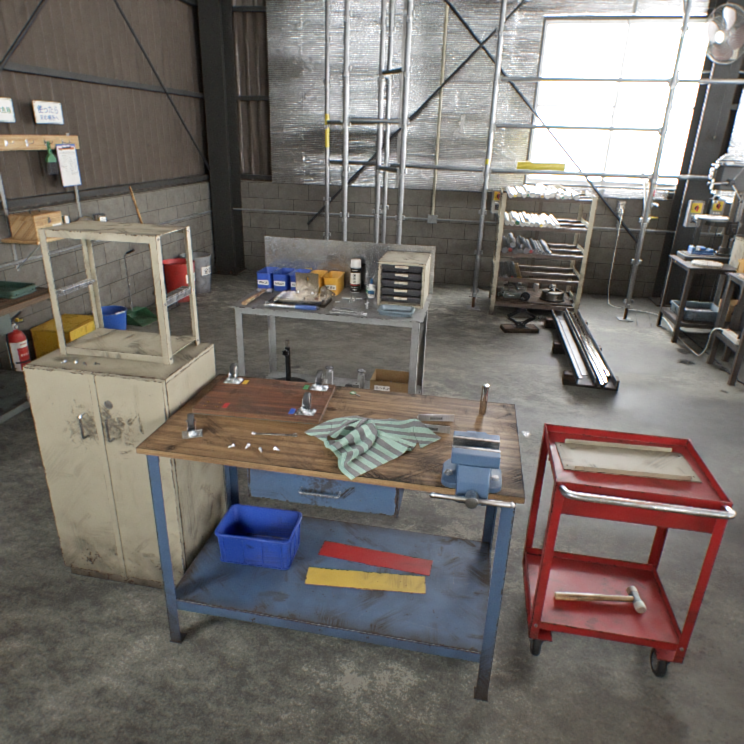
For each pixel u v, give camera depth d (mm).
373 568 2289
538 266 6785
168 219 6557
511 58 6590
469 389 4459
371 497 1776
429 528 2862
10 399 3657
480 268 7521
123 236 2002
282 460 1806
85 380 2077
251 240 7975
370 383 3742
